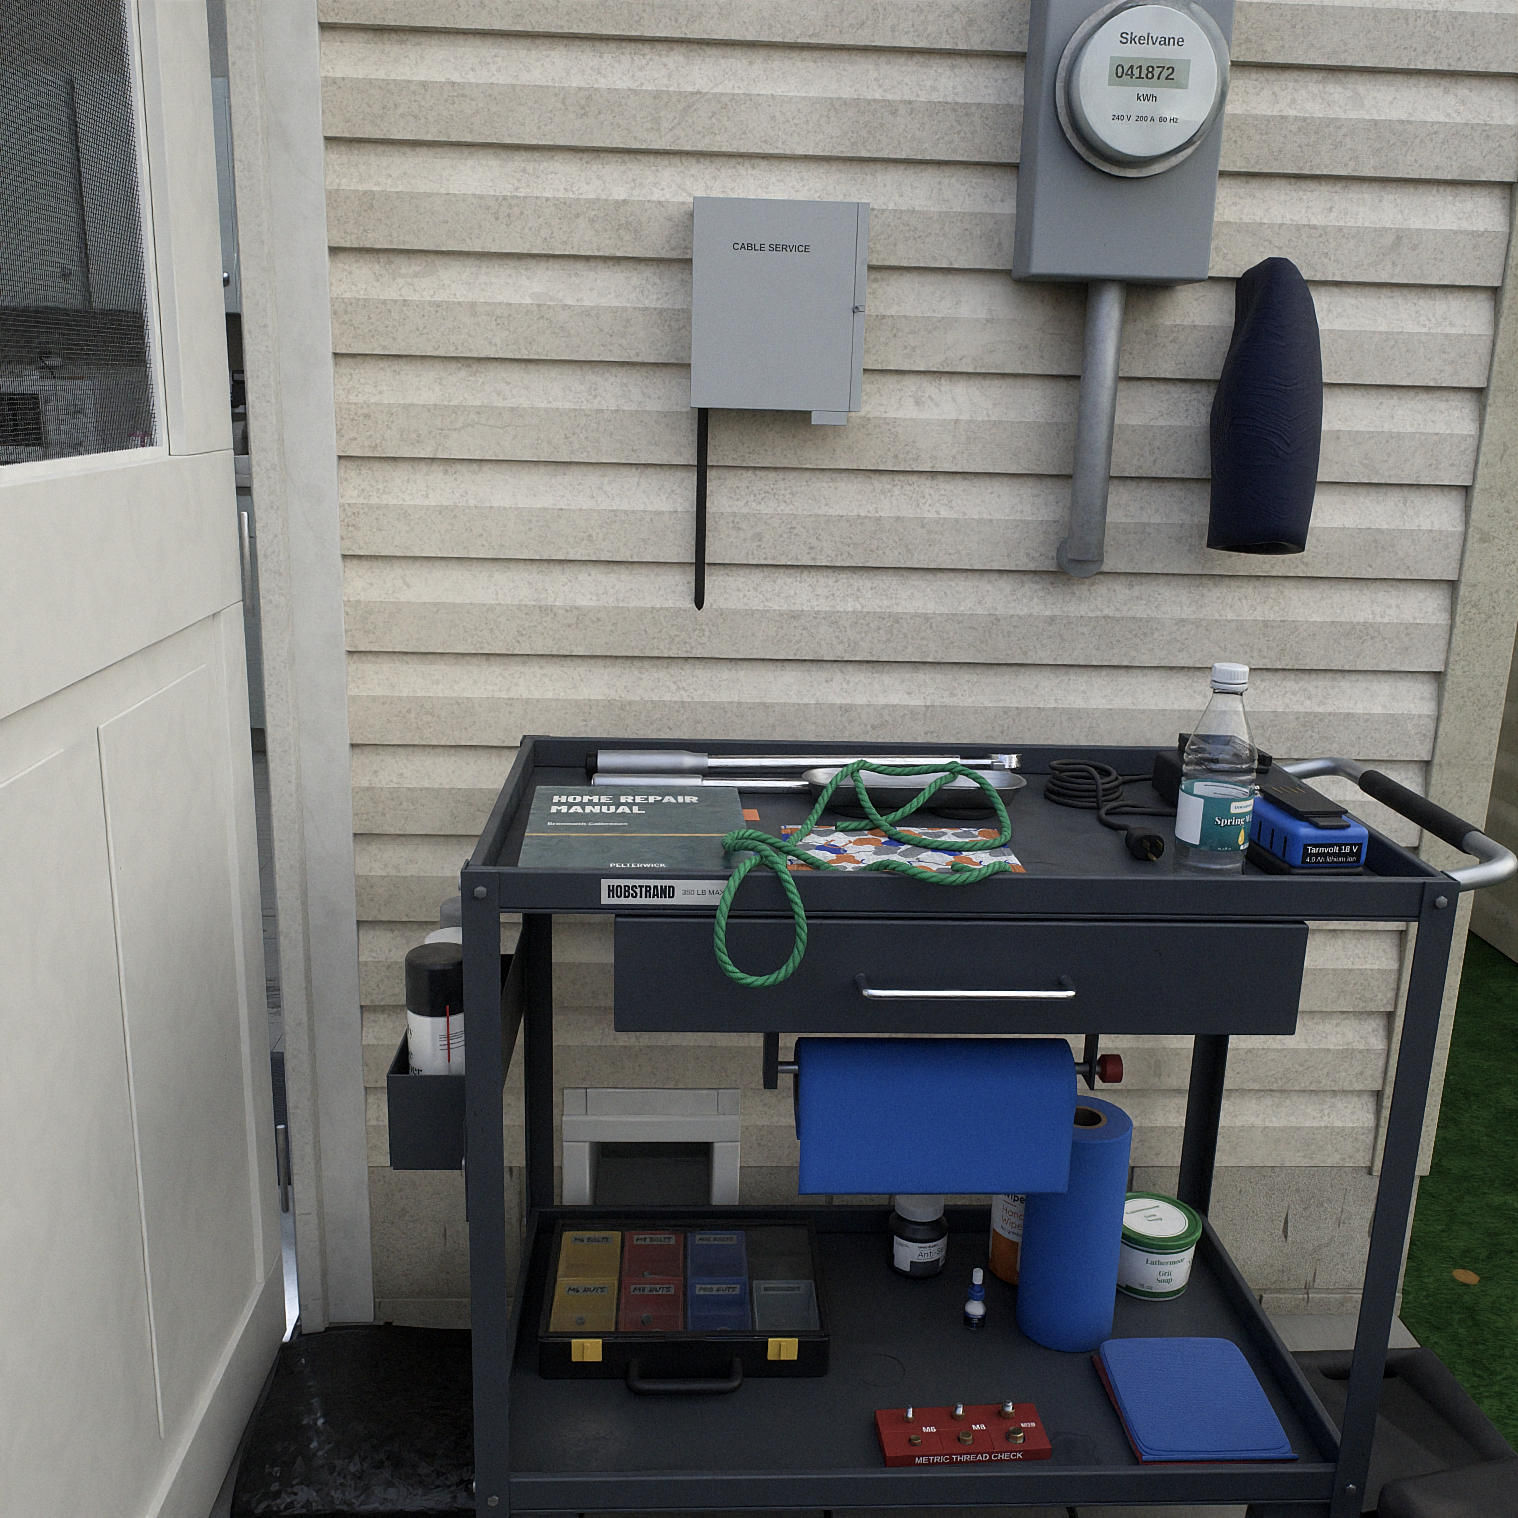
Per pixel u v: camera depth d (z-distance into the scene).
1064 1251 1.619
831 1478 1.405
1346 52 1.628
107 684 1.313
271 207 1.610
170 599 1.442
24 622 1.123
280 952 1.796
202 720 1.559
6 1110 1.117
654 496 1.719
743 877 1.247
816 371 1.615
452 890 1.824
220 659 1.616
